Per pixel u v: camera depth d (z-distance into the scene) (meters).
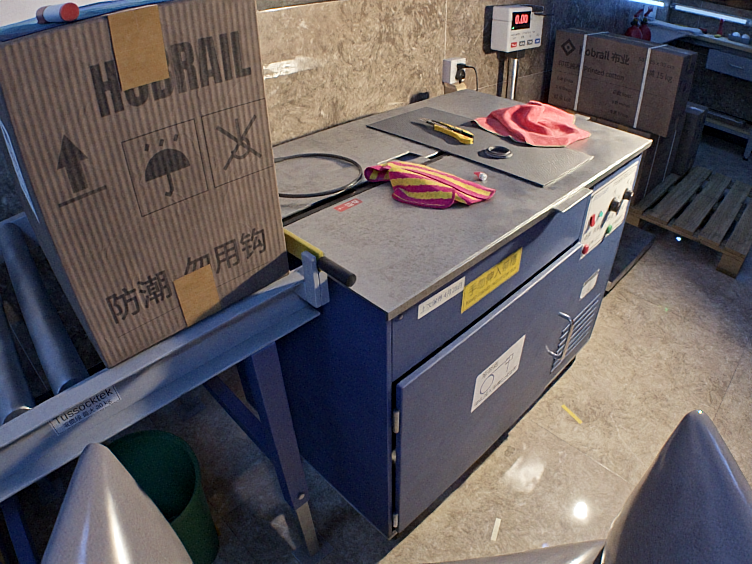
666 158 2.270
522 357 1.016
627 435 1.297
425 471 0.907
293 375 0.949
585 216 0.983
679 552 0.404
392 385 1.339
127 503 0.448
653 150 2.047
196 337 0.570
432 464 0.916
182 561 0.488
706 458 0.439
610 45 1.892
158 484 1.058
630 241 1.972
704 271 1.932
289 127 1.401
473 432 1.002
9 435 0.440
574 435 1.311
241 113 0.503
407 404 0.729
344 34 1.385
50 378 0.515
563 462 1.242
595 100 2.062
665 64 1.760
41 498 1.123
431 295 0.672
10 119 0.342
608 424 1.333
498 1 1.795
